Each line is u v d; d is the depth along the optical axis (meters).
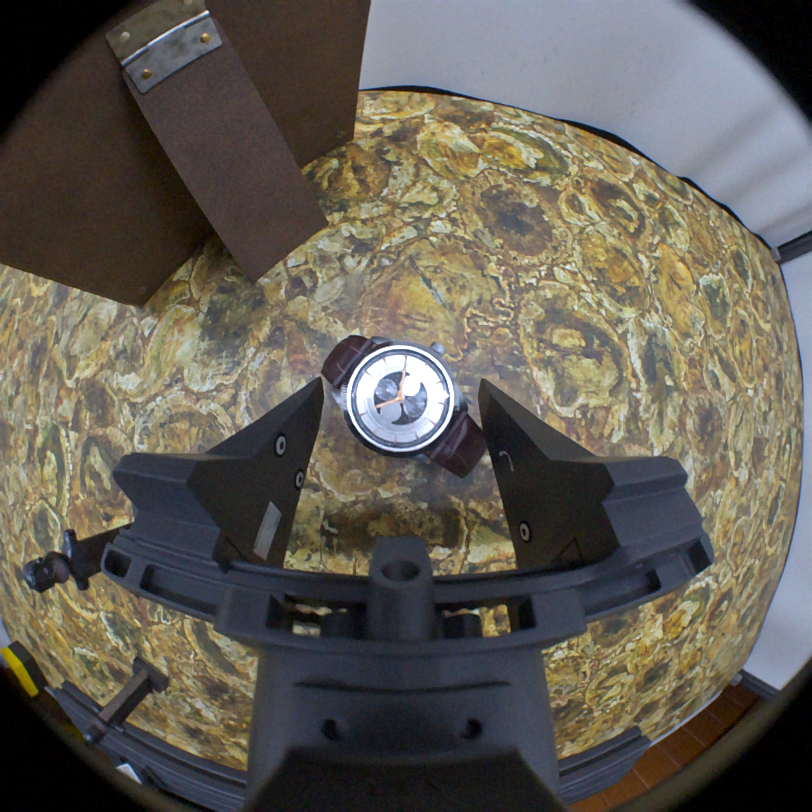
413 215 0.170
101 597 0.130
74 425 0.140
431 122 0.179
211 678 0.135
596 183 0.187
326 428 0.158
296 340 0.159
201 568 0.056
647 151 0.197
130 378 0.149
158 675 0.124
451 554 0.158
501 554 0.160
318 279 0.163
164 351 0.152
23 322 0.135
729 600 0.175
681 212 0.199
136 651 0.129
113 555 0.053
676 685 0.163
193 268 0.157
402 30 0.119
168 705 0.124
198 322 0.155
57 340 0.142
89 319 0.147
